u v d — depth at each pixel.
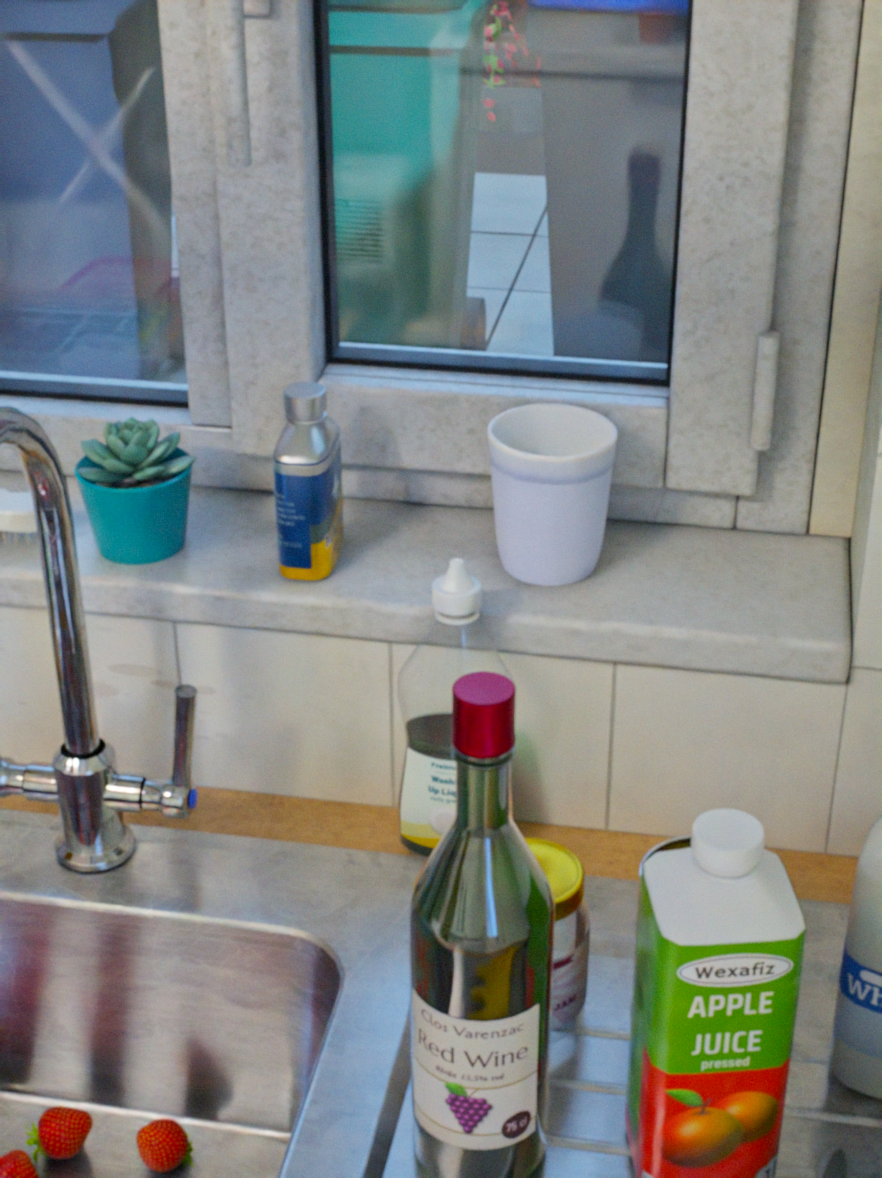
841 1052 1.022
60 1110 1.196
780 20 1.063
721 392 1.186
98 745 1.175
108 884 1.187
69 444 1.322
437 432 1.238
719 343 1.169
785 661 1.137
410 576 1.204
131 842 1.214
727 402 1.189
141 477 1.189
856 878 0.973
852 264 1.153
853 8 1.073
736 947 0.865
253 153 1.163
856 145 1.116
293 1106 1.209
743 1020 0.888
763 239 1.130
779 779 1.194
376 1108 1.013
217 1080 1.214
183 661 1.234
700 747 1.192
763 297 1.149
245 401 1.253
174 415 1.311
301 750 1.253
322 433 1.167
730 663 1.145
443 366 1.252
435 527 1.265
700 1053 0.897
